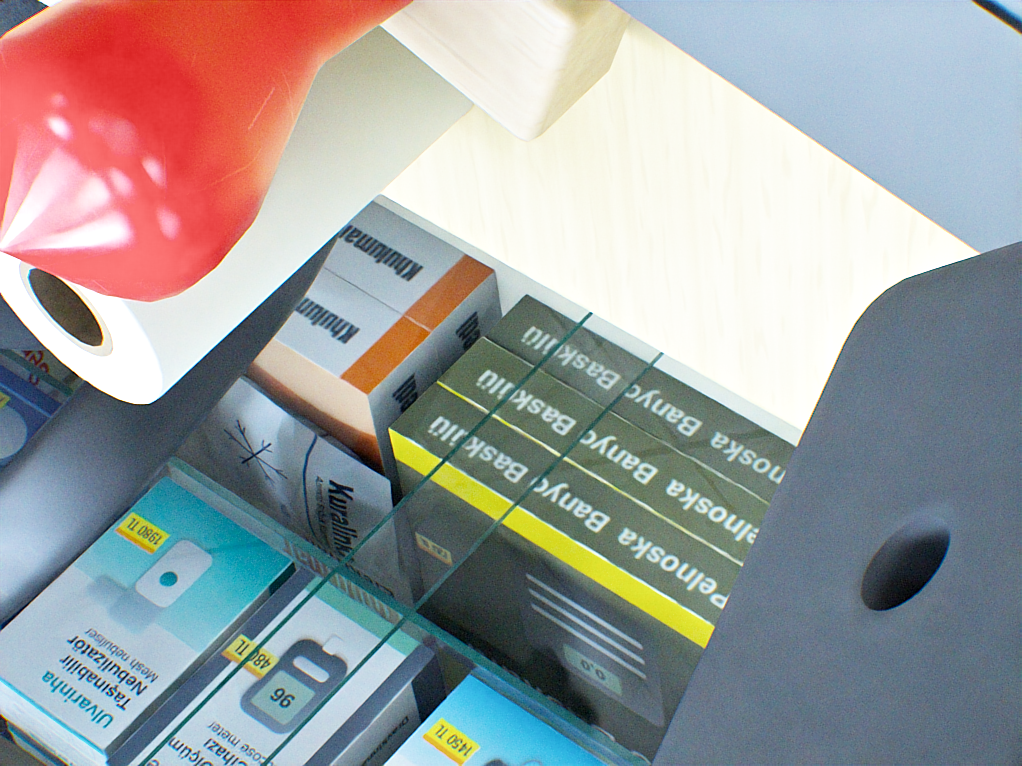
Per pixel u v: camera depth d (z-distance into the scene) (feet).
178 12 0.911
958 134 0.635
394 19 1.006
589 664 5.753
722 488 5.436
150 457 3.584
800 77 0.652
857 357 0.222
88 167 0.883
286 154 1.062
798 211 1.043
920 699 0.185
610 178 1.116
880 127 0.648
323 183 1.076
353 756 5.134
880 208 1.007
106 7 0.906
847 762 0.187
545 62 0.959
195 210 0.897
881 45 0.628
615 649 5.614
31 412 5.641
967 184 0.645
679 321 1.157
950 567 0.193
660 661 5.509
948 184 0.649
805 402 1.134
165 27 0.903
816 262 1.059
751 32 0.650
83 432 3.568
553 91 0.977
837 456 0.214
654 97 1.056
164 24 0.904
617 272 1.163
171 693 5.252
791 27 0.641
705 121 1.044
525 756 5.050
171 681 5.232
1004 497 0.193
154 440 3.587
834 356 1.095
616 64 1.058
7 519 3.571
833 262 1.051
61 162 0.886
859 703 0.190
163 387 1.058
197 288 1.044
